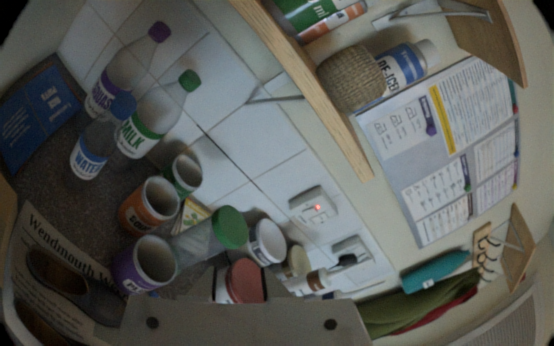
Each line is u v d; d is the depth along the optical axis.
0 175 0.145
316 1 0.219
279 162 0.569
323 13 0.235
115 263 0.340
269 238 0.620
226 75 0.445
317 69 0.298
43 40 0.232
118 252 0.385
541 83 0.350
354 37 0.401
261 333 0.098
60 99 0.344
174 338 0.087
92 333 0.252
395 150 0.542
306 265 0.718
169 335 0.088
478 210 0.674
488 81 0.406
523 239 0.594
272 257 0.588
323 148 0.553
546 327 0.359
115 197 0.429
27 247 0.208
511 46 0.182
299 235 0.723
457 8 0.267
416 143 0.529
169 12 0.356
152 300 0.104
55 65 0.331
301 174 0.589
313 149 0.554
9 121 0.197
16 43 0.103
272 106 0.487
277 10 0.228
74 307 0.249
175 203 0.437
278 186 0.612
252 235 0.604
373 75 0.266
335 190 0.619
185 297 0.127
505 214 0.711
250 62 0.436
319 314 0.110
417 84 0.442
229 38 0.405
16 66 0.170
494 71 0.385
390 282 0.938
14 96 0.206
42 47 0.251
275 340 0.095
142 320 0.092
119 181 0.453
